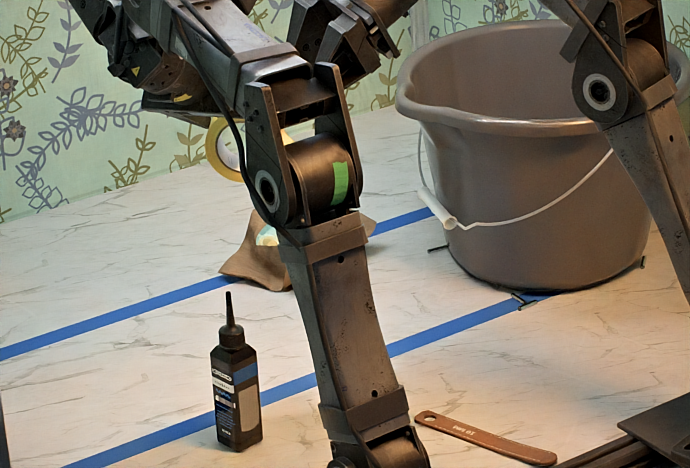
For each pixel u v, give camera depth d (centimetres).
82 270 249.8
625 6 191.7
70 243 257.1
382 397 172.3
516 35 250.8
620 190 229.9
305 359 225.9
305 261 168.3
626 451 198.9
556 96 252.8
